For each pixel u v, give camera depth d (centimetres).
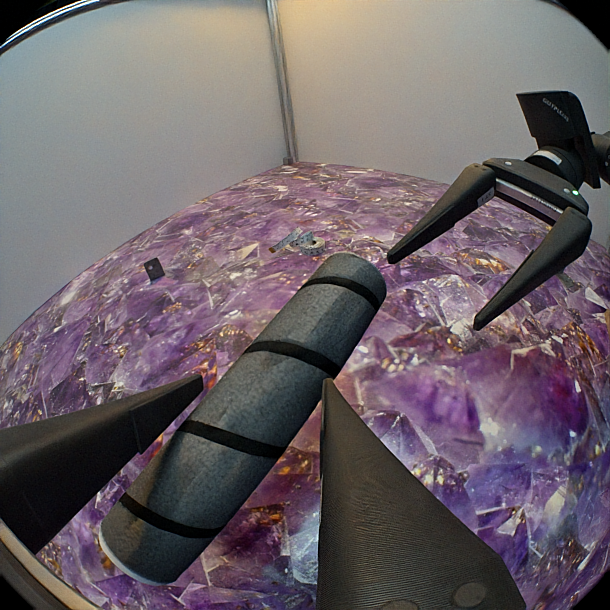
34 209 39.0
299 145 95.1
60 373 31.7
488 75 41.1
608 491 9.7
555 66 23.8
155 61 44.3
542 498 14.2
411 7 37.0
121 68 38.5
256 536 17.3
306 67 70.6
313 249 45.6
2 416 24.4
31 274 43.6
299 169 90.0
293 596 13.0
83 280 52.5
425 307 34.5
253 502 19.7
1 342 38.7
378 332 32.4
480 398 24.0
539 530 11.8
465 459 19.8
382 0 39.2
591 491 11.4
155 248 57.1
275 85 78.0
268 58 69.4
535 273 11.4
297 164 96.4
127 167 55.4
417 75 54.0
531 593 6.5
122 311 41.2
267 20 58.7
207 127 68.1
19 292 41.6
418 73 53.4
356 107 72.5
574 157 13.5
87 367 32.4
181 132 62.7
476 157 60.0
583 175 14.2
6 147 24.8
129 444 7.5
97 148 46.3
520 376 24.6
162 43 41.8
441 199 17.4
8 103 18.0
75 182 45.6
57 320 42.2
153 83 48.1
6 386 29.5
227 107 69.5
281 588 13.6
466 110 52.8
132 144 53.4
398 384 26.9
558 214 13.4
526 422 20.6
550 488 14.5
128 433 7.6
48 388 29.5
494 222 51.6
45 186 39.2
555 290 33.6
